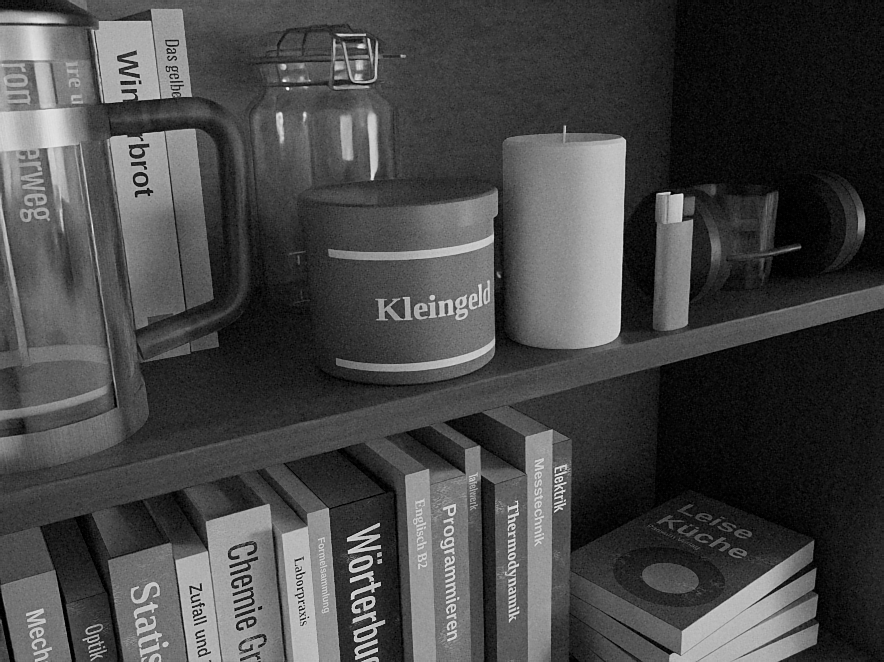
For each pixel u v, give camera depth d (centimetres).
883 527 70.4
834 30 66.6
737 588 68.2
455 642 61.0
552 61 74.1
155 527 50.0
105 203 36.6
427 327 43.3
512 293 49.8
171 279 48.8
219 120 40.5
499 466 61.2
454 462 59.8
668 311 51.3
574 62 75.2
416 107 68.6
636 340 50.1
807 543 74.2
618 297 49.9
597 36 75.8
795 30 69.5
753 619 70.4
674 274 50.7
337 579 55.4
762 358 78.0
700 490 87.6
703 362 84.2
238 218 42.1
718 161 78.4
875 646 73.0
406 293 42.7
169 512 54.2
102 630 48.2
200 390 44.4
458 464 59.3
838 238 59.7
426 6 67.0
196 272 49.7
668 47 80.1
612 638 69.3
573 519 88.3
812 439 74.9
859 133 66.3
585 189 46.4
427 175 70.5
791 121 71.2
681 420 88.2
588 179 46.2
